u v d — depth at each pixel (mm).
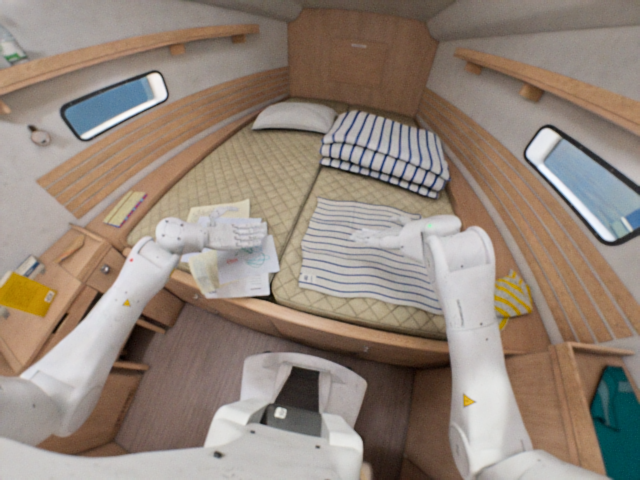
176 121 977
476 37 737
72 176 596
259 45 1154
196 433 788
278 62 1412
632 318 271
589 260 400
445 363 769
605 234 372
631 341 266
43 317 411
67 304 464
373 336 595
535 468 89
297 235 740
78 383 160
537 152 609
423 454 625
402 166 818
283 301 620
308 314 632
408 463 681
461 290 237
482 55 631
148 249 353
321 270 653
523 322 556
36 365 138
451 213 863
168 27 631
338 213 803
